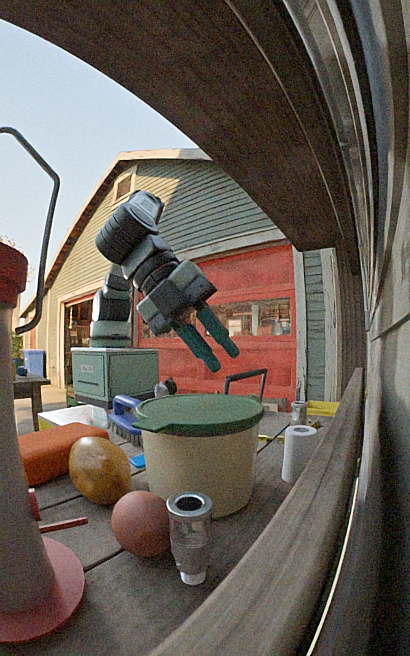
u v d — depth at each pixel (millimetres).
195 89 184
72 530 195
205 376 3125
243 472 250
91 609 107
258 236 2556
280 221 499
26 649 57
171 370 3453
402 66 57
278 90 180
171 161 3405
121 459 268
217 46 131
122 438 487
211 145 279
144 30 108
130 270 316
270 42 77
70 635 80
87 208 4699
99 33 102
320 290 2222
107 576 144
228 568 165
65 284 5341
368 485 561
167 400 333
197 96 194
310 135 153
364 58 108
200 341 323
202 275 314
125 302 821
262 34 72
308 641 457
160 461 241
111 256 320
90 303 6980
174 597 132
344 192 228
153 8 87
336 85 270
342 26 89
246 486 257
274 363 2619
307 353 2299
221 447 233
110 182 4410
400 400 233
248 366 2793
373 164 262
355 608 163
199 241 3042
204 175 3023
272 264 2632
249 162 313
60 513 218
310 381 2276
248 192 396
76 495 262
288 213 462
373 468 483
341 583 310
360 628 116
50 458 283
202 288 300
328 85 240
